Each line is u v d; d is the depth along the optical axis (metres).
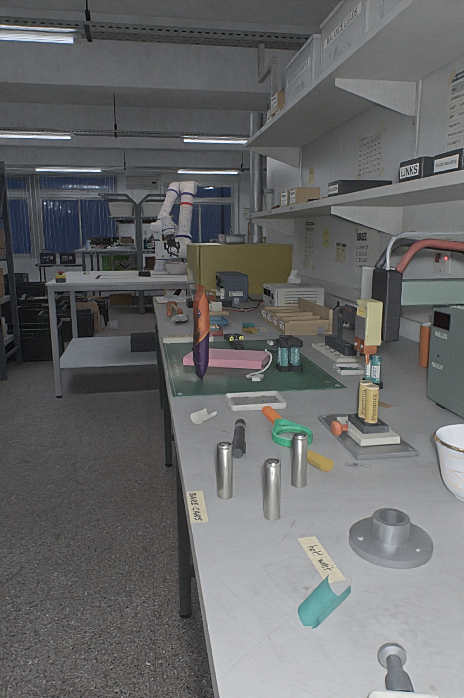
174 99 7.737
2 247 4.800
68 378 4.610
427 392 0.954
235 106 8.171
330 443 0.786
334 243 2.157
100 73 4.811
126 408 3.803
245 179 12.152
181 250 4.985
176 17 4.827
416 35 1.159
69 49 4.730
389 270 0.750
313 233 2.413
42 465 2.864
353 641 0.403
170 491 2.567
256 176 3.199
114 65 4.817
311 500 0.617
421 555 0.495
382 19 1.114
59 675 1.495
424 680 0.367
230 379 1.128
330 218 2.191
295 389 1.053
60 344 5.472
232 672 0.375
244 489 0.644
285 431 0.824
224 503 0.611
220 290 2.327
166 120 8.262
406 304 0.758
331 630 0.414
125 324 7.403
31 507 2.421
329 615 0.431
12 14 4.602
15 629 1.670
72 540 2.157
